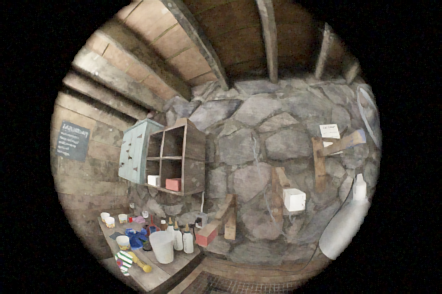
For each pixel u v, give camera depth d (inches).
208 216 24.96
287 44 17.12
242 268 14.77
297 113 21.55
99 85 23.80
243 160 24.98
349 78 11.80
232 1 8.86
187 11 9.92
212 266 16.20
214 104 32.27
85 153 25.08
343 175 13.32
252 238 19.40
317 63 15.57
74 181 17.55
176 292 6.29
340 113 15.36
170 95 43.13
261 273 11.68
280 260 14.12
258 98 26.65
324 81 18.30
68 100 14.04
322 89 18.83
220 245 21.04
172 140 28.00
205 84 36.39
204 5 9.77
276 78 24.08
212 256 20.71
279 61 23.91
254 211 21.07
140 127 30.85
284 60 22.95
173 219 30.08
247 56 24.61
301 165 18.97
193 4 9.24
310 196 16.56
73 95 17.05
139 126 31.17
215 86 34.65
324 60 12.30
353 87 12.66
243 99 29.57
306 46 15.03
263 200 20.84
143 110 48.61
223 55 25.03
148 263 11.33
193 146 24.30
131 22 9.00
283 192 10.92
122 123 45.72
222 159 27.31
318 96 19.40
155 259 13.49
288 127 22.54
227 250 20.03
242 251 18.50
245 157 24.88
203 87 36.34
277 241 16.59
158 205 33.27
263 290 9.47
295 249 13.49
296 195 7.66
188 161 22.06
